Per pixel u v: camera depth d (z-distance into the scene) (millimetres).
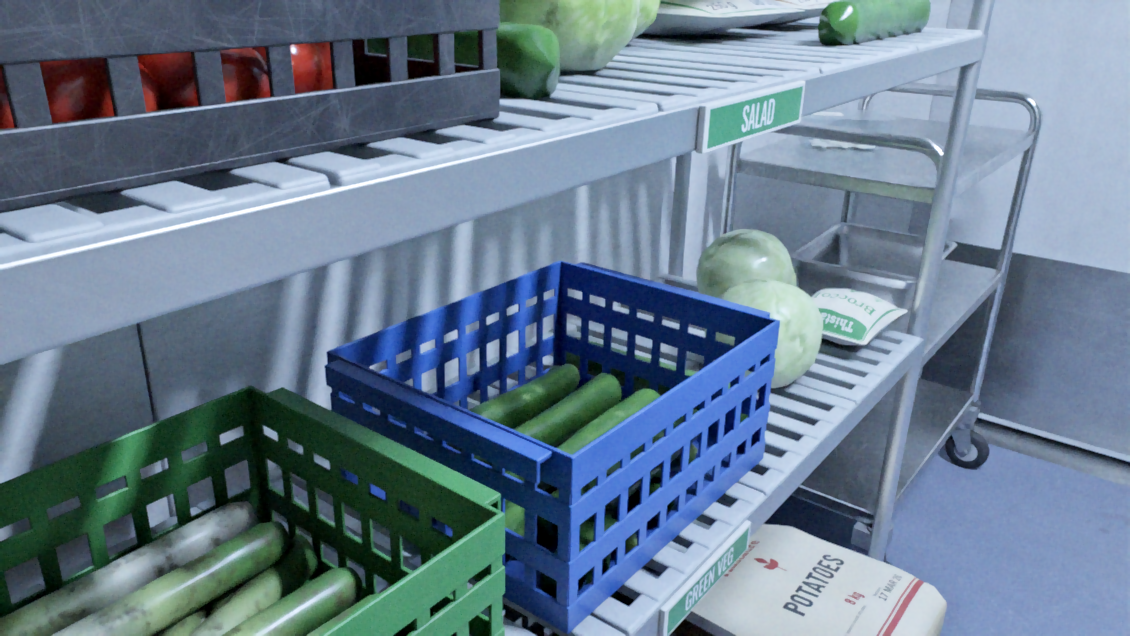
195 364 910
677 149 604
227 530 734
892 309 1311
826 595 1295
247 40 368
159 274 324
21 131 309
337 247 386
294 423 741
